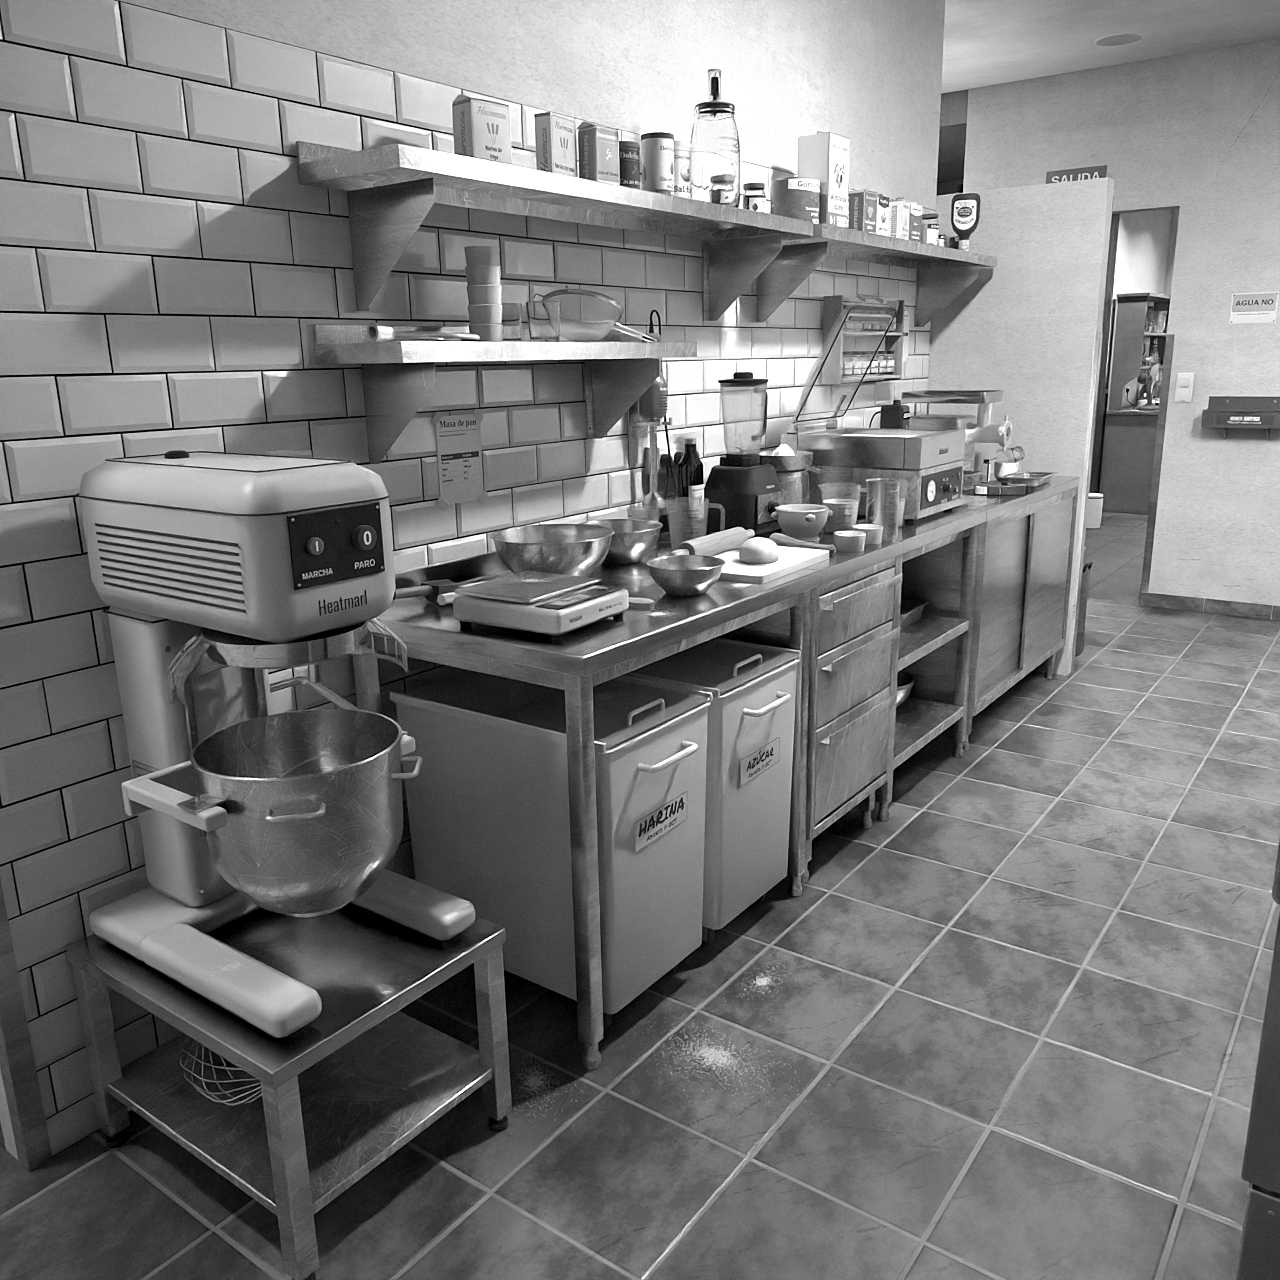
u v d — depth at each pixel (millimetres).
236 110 2016
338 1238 1803
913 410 4811
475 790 2341
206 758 1804
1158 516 5978
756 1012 2401
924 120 4511
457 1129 2054
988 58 5460
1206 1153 1955
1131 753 3893
